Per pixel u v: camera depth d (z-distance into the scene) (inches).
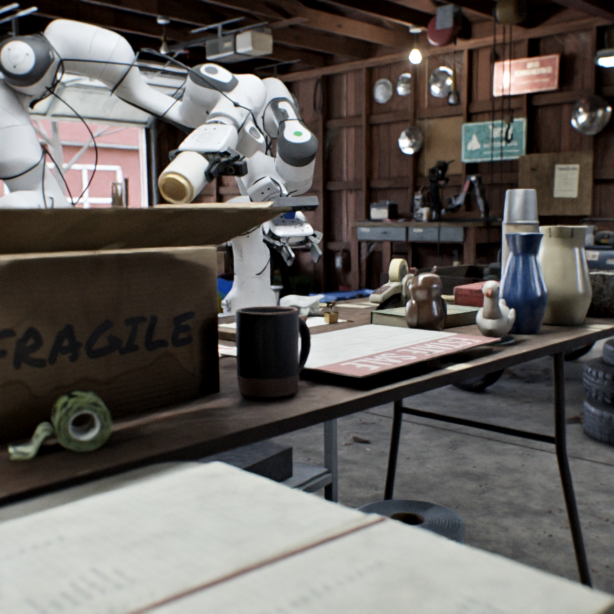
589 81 257.96
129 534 21.90
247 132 66.30
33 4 238.42
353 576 18.97
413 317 57.64
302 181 75.75
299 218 72.43
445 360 49.70
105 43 65.99
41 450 31.43
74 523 22.73
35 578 19.30
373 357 46.17
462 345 50.02
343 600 17.80
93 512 23.56
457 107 291.32
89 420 35.50
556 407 70.43
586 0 202.92
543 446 126.49
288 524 22.49
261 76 362.83
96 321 35.37
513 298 59.15
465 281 168.09
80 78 322.47
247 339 39.52
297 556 20.12
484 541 90.20
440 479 111.34
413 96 302.61
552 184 266.15
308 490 94.14
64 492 26.61
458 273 208.57
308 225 72.26
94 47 65.79
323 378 44.64
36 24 264.61
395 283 71.72
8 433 32.57
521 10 174.94
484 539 90.75
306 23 256.86
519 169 274.04
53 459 30.25
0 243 29.75
